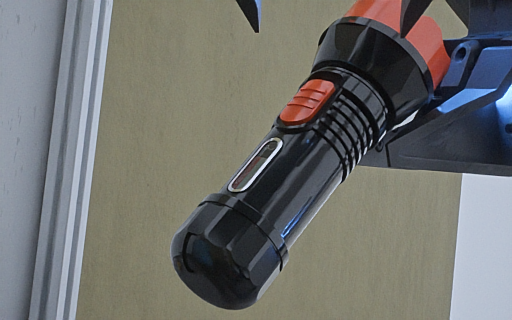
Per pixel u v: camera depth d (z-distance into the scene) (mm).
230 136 2068
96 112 1179
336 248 2678
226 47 2028
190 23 1888
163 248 1847
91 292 1644
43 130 1171
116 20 1662
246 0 348
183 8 1861
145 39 1747
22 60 1130
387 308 3124
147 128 1771
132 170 1735
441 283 3713
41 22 1157
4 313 1128
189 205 1927
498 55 437
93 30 1163
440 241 3663
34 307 1145
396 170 3122
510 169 439
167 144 1838
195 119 1928
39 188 1170
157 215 1821
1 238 1115
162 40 1799
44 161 1176
